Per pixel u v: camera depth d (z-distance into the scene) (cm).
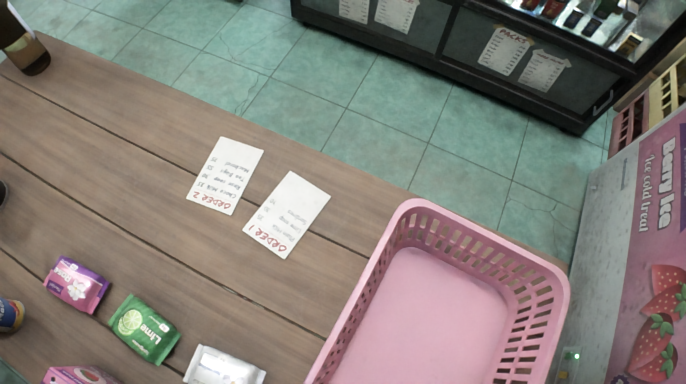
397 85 169.0
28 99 65.6
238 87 164.1
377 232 58.6
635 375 78.0
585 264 123.3
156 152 62.2
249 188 60.4
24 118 63.8
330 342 41.5
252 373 47.1
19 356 47.4
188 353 49.8
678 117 101.4
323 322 52.7
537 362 42.6
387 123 160.2
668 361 70.3
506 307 54.3
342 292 54.5
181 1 186.0
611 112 171.3
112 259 54.4
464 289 55.2
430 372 50.2
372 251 57.3
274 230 57.6
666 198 94.5
